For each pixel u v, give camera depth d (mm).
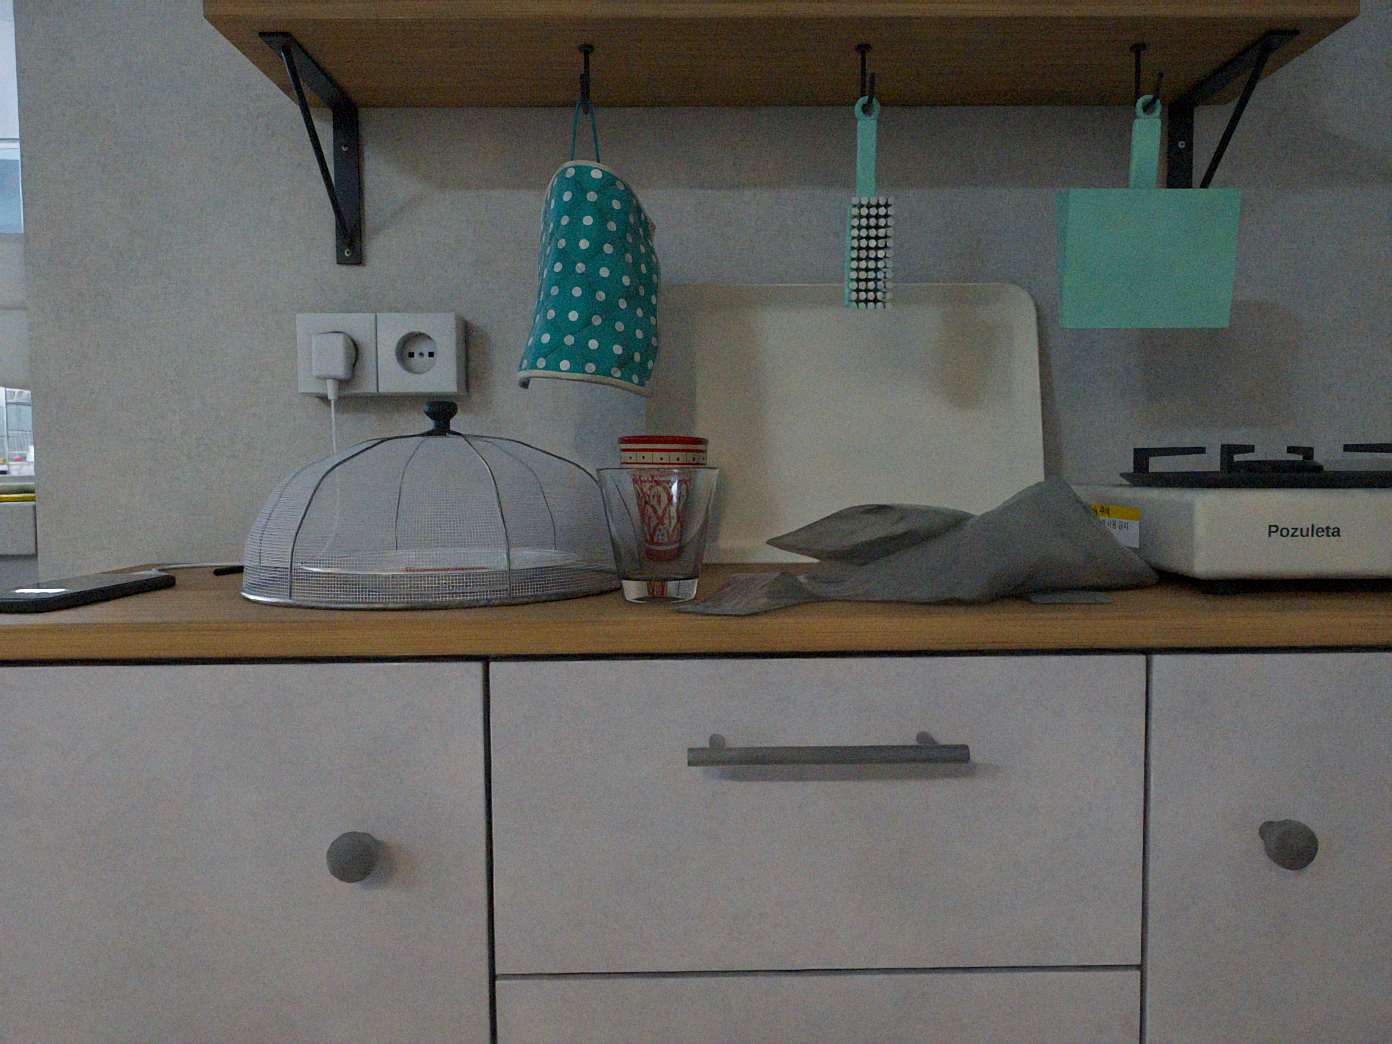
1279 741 635
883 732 631
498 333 1000
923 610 636
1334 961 643
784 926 637
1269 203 1004
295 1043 637
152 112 983
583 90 809
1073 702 631
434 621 614
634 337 814
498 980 637
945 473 983
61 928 630
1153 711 633
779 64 883
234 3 783
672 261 999
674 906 635
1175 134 992
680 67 888
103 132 984
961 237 1002
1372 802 638
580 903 634
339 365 937
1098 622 618
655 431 976
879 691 629
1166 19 800
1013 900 638
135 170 986
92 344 995
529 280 998
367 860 602
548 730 627
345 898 632
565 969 636
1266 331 1011
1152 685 633
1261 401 1015
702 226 997
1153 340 1010
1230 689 632
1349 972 644
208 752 625
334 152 981
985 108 995
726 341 994
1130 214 825
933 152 996
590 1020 638
